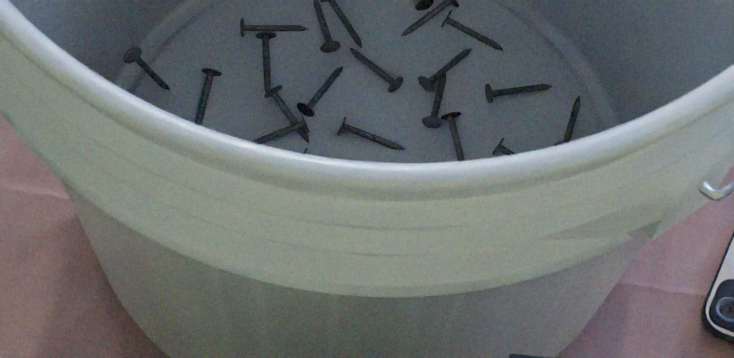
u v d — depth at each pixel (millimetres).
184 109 900
